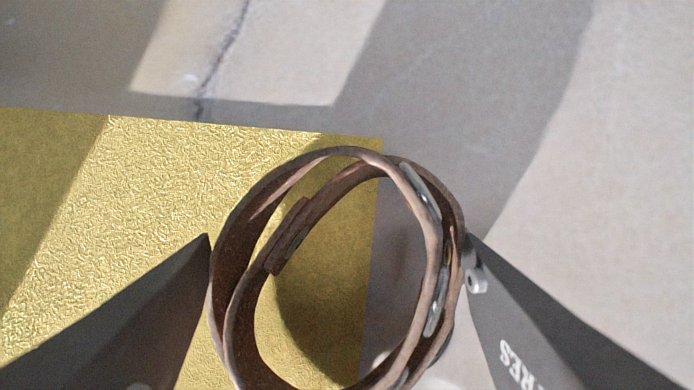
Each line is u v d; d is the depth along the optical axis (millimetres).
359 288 135
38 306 144
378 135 145
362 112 147
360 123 147
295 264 138
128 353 80
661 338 127
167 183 147
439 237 138
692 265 129
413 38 150
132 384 82
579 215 135
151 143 150
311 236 139
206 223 143
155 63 158
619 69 141
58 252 147
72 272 145
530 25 147
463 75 146
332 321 134
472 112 144
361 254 137
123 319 79
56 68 162
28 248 148
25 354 71
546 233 135
